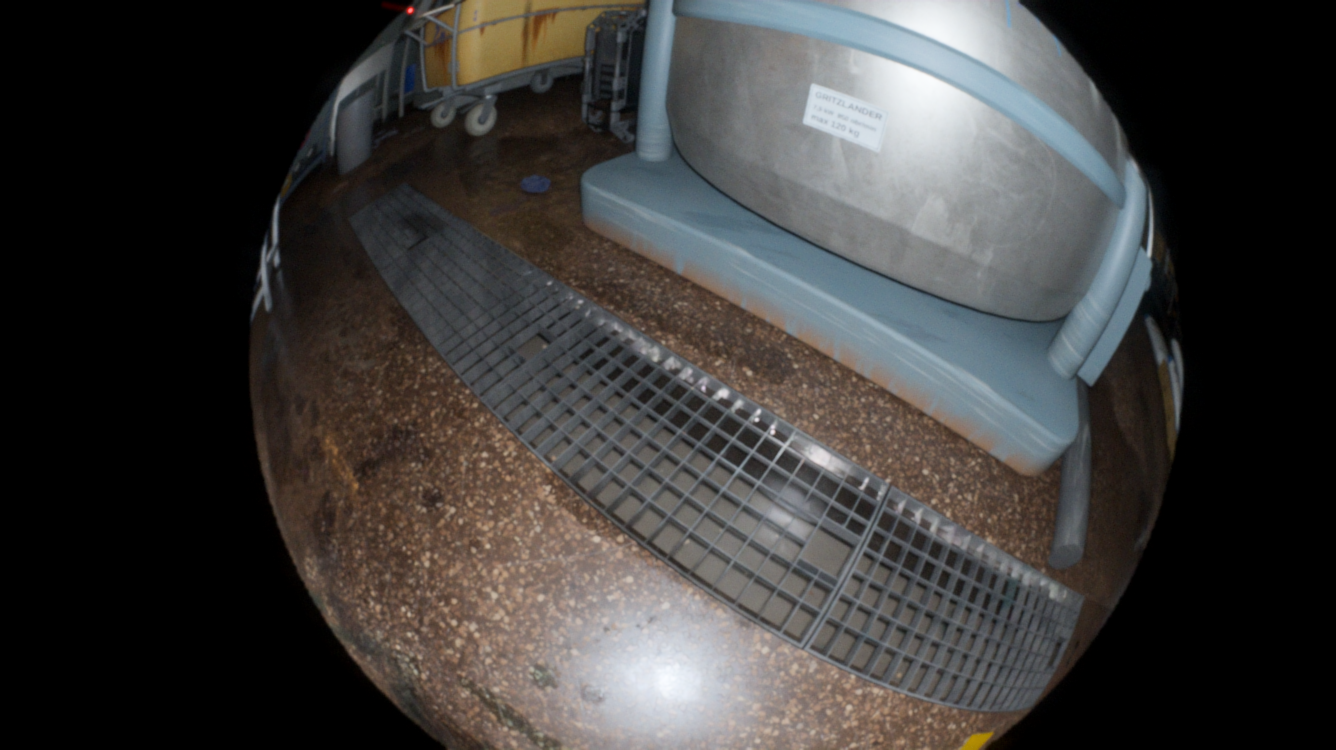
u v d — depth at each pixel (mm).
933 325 693
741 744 329
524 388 641
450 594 398
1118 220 422
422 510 465
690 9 541
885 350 688
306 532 336
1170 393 859
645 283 852
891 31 351
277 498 315
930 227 509
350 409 535
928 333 675
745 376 718
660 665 398
